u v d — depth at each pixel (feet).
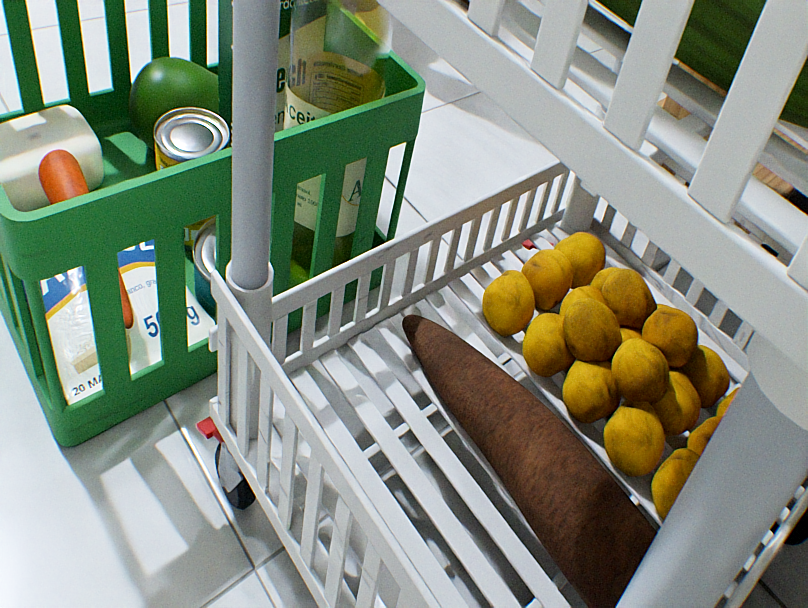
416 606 0.958
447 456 1.501
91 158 2.133
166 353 1.688
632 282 1.703
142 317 1.796
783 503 0.541
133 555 1.511
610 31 0.733
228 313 1.229
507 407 1.434
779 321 0.458
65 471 1.605
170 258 1.540
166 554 1.526
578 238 1.920
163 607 1.453
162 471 1.651
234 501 1.585
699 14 0.636
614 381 1.581
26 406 1.693
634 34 0.489
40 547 1.484
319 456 1.082
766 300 0.462
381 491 1.415
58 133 2.125
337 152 1.728
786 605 1.742
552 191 2.740
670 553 0.616
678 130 0.618
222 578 1.516
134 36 2.887
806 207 2.138
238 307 1.202
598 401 1.567
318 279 1.478
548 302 1.808
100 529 1.534
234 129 1.077
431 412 1.583
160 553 1.525
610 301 1.724
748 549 0.570
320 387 1.901
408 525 1.377
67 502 1.558
